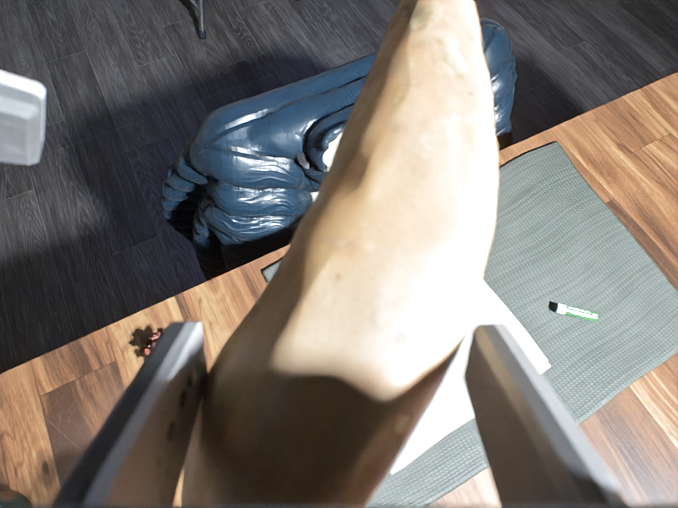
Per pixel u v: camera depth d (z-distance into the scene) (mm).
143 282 1296
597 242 525
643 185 567
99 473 71
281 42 1764
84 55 1701
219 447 104
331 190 113
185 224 765
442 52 117
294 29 1801
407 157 108
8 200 1405
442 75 115
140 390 90
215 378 117
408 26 121
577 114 1642
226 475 102
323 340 99
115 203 1412
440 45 117
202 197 607
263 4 1865
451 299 103
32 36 1740
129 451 76
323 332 99
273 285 119
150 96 1617
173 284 1296
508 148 587
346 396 99
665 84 650
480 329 116
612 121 614
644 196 559
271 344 103
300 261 106
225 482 102
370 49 1762
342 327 99
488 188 115
